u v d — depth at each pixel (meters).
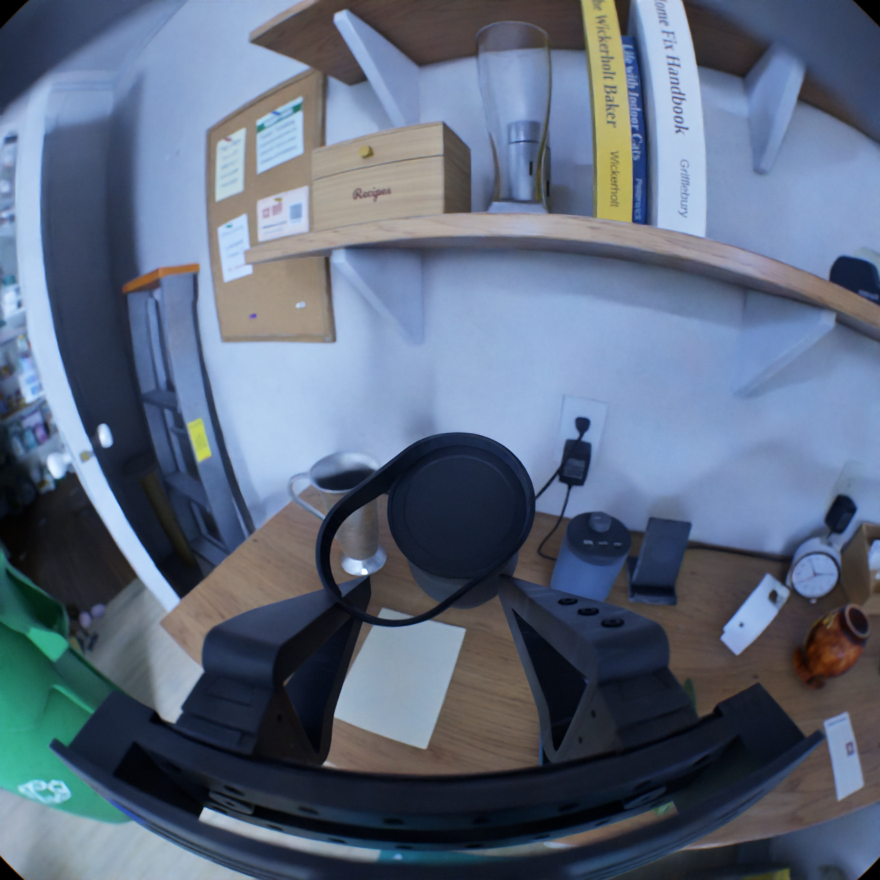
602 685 0.056
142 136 0.519
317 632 0.080
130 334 0.730
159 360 0.835
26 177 0.162
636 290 0.382
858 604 0.251
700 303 0.350
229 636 0.060
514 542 0.122
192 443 0.749
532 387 0.507
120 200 0.678
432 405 0.590
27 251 0.235
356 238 0.271
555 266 0.411
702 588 0.406
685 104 0.128
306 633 0.073
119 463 1.102
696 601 0.389
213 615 0.387
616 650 0.059
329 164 0.264
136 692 0.717
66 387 0.395
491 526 0.126
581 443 0.494
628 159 0.177
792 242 0.242
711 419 0.409
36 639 0.309
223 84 0.389
